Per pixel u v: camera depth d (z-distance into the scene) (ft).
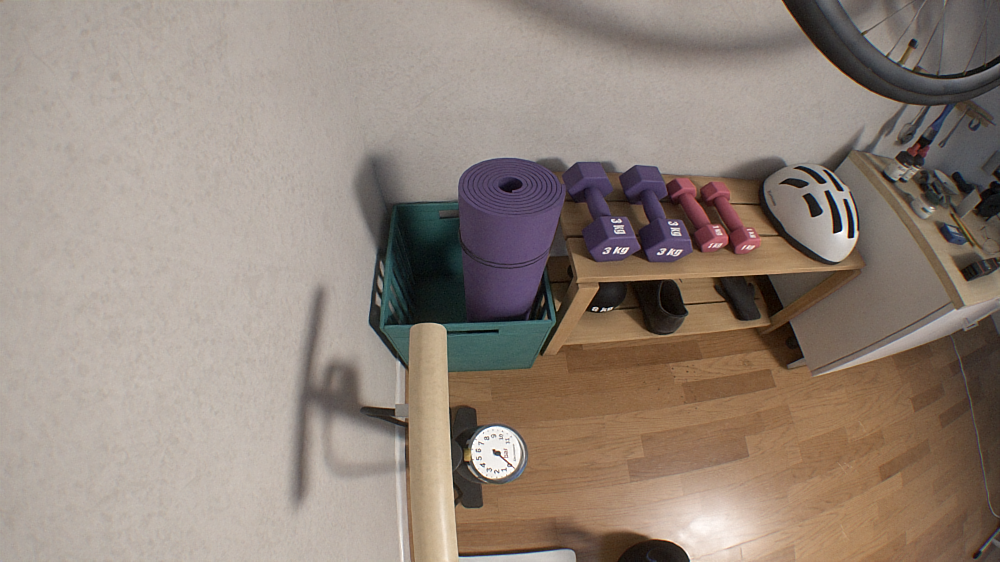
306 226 1.301
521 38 1.595
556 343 2.797
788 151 2.288
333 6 1.324
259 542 0.661
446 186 2.564
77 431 0.312
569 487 2.437
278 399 0.982
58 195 0.326
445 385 0.960
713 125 2.111
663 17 1.456
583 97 1.941
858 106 1.814
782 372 2.979
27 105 0.231
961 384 2.668
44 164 0.290
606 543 2.152
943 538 1.452
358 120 1.942
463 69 1.748
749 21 1.407
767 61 1.626
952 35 1.004
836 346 2.428
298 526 0.881
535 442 2.654
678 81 1.820
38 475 0.210
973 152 1.959
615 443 2.646
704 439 2.638
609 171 2.504
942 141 1.764
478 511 2.316
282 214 1.107
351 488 1.419
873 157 2.102
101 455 0.341
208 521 0.524
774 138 2.181
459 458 0.973
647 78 1.813
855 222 1.865
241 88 0.794
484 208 1.370
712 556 2.005
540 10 1.451
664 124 2.119
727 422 2.717
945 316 1.494
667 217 2.225
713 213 2.272
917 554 1.463
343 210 1.736
